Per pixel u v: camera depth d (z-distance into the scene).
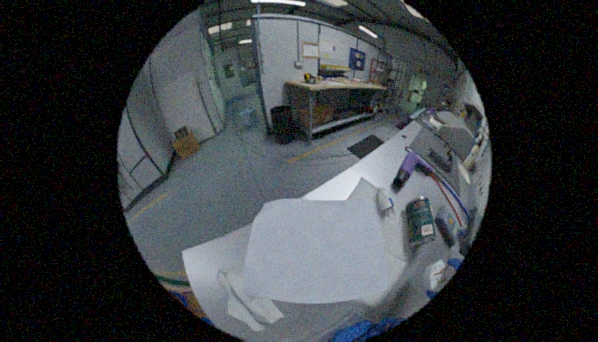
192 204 1.055
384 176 0.295
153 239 0.475
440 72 1.803
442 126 0.465
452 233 0.104
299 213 0.233
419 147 0.391
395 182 0.267
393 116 2.999
